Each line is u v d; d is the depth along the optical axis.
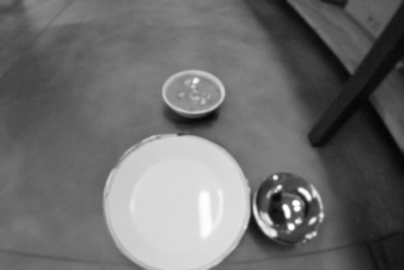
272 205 0.395
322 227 0.375
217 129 0.517
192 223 0.380
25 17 1.027
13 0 1.294
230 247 0.315
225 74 0.643
